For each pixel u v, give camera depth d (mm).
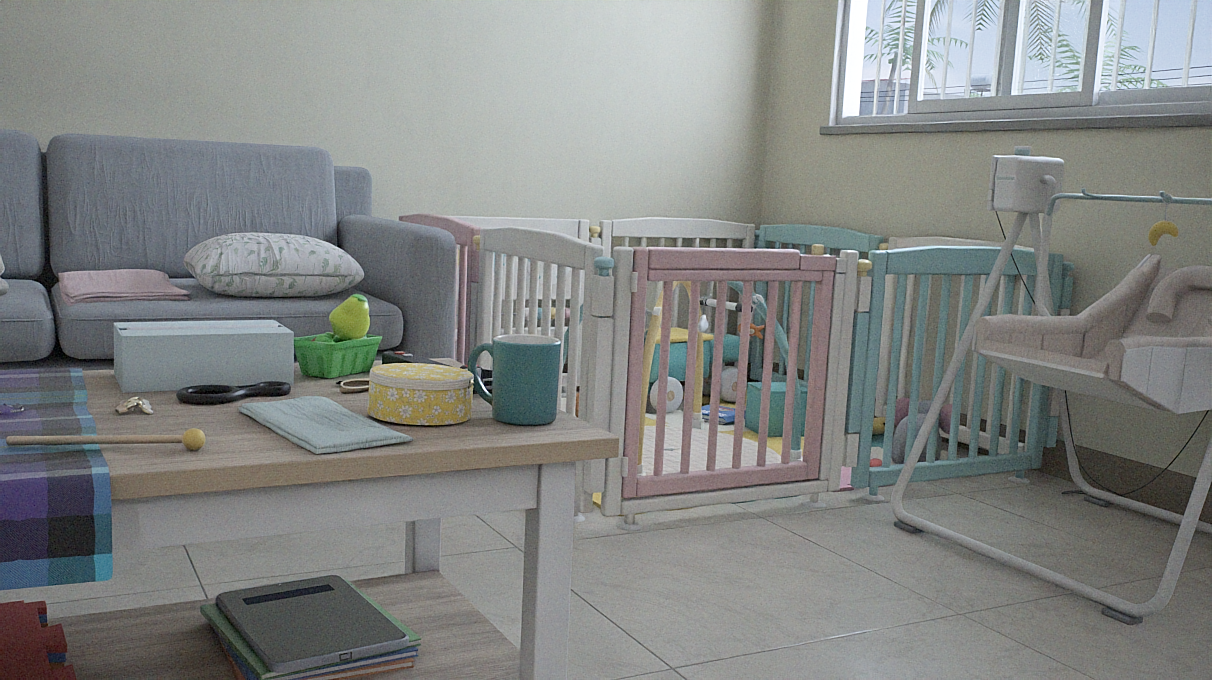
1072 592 2077
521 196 3685
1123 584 2170
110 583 1937
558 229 3701
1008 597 2070
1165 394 2091
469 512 1220
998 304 3085
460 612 1520
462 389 1266
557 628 1285
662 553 2227
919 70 3456
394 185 3481
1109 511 2681
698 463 2854
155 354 1367
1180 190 2659
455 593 1588
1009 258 2777
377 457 1116
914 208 3445
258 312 2508
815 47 3847
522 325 2647
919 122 3391
